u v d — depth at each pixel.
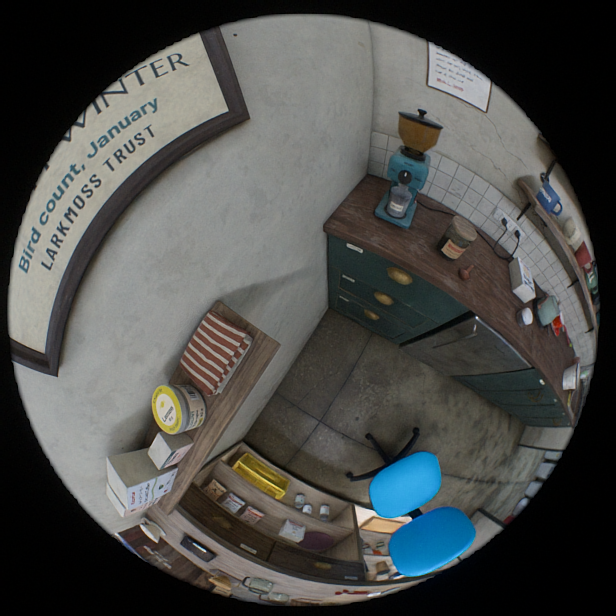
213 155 0.148
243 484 0.663
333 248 0.649
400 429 0.991
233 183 0.203
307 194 0.375
